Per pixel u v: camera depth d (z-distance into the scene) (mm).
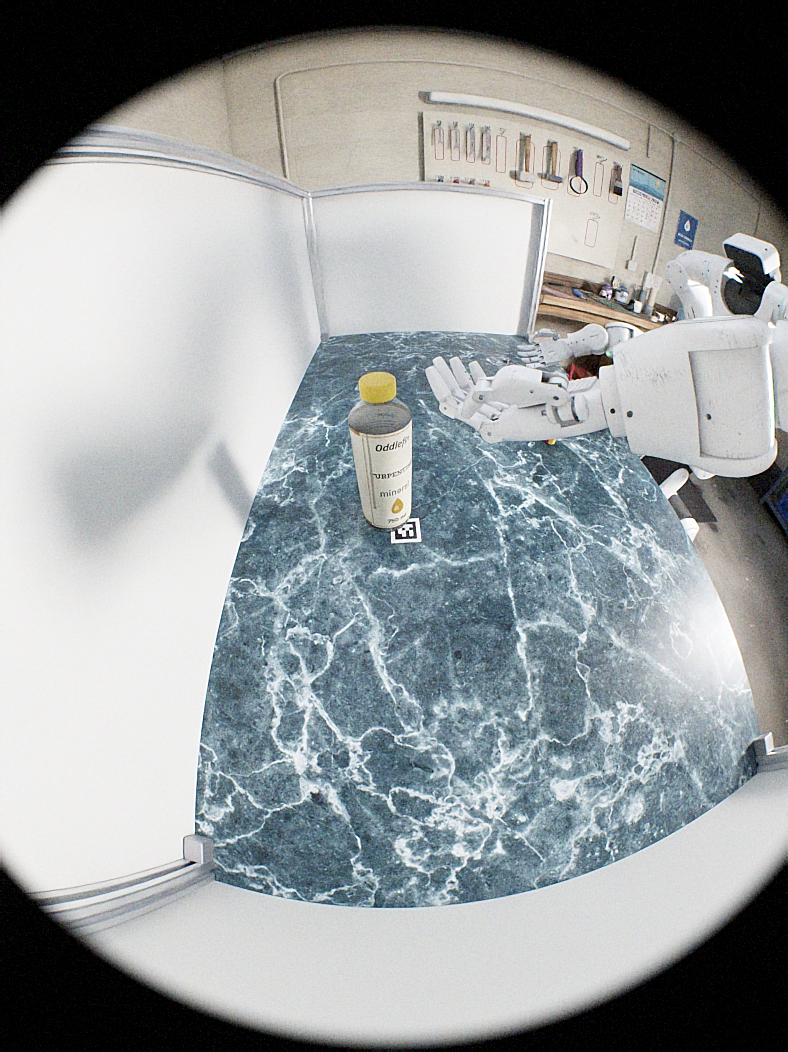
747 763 195
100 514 203
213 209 265
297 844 235
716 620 349
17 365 94
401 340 1014
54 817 79
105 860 98
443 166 894
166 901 112
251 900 168
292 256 645
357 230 751
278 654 378
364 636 391
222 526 432
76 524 175
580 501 516
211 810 249
